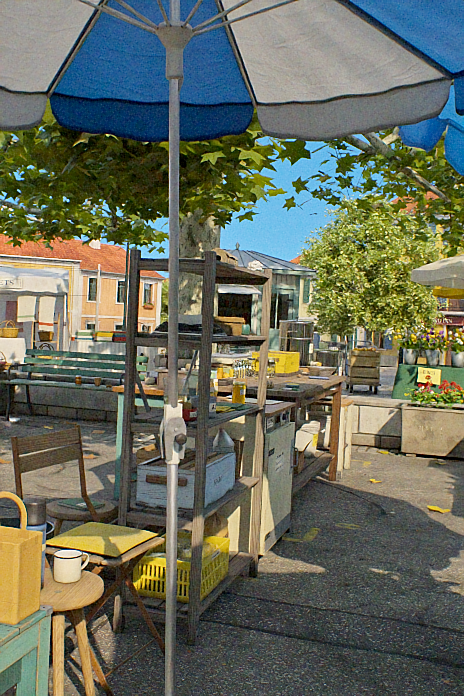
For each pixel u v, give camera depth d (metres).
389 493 5.885
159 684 2.649
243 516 3.953
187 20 1.728
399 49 2.188
